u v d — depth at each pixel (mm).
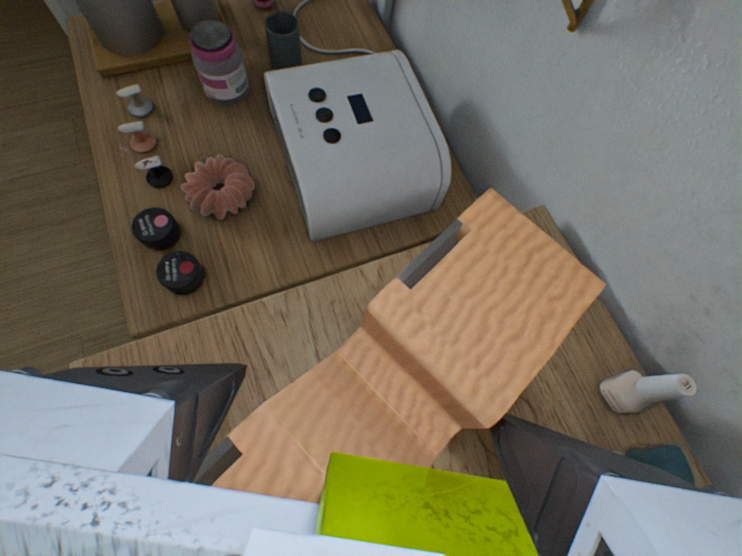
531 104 406
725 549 74
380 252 477
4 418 69
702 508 84
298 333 333
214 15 543
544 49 368
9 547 53
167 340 321
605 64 317
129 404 78
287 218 480
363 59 467
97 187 1294
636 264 349
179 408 86
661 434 333
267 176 498
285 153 507
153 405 80
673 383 274
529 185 449
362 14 616
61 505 55
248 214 477
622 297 376
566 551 94
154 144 494
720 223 275
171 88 531
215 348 322
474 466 310
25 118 1358
